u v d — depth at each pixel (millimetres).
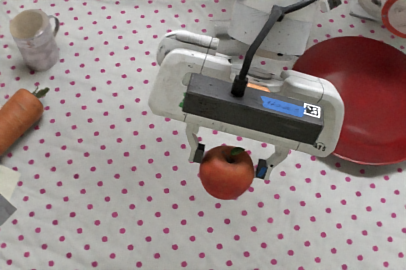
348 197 790
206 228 763
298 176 809
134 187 796
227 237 756
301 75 531
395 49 910
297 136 453
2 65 919
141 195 790
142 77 906
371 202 785
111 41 949
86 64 920
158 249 745
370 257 739
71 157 822
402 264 732
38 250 740
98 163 817
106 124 855
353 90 885
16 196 785
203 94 440
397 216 773
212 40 509
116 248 745
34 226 760
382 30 972
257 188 797
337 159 825
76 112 867
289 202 785
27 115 809
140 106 874
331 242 752
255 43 417
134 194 790
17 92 820
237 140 842
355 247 747
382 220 770
